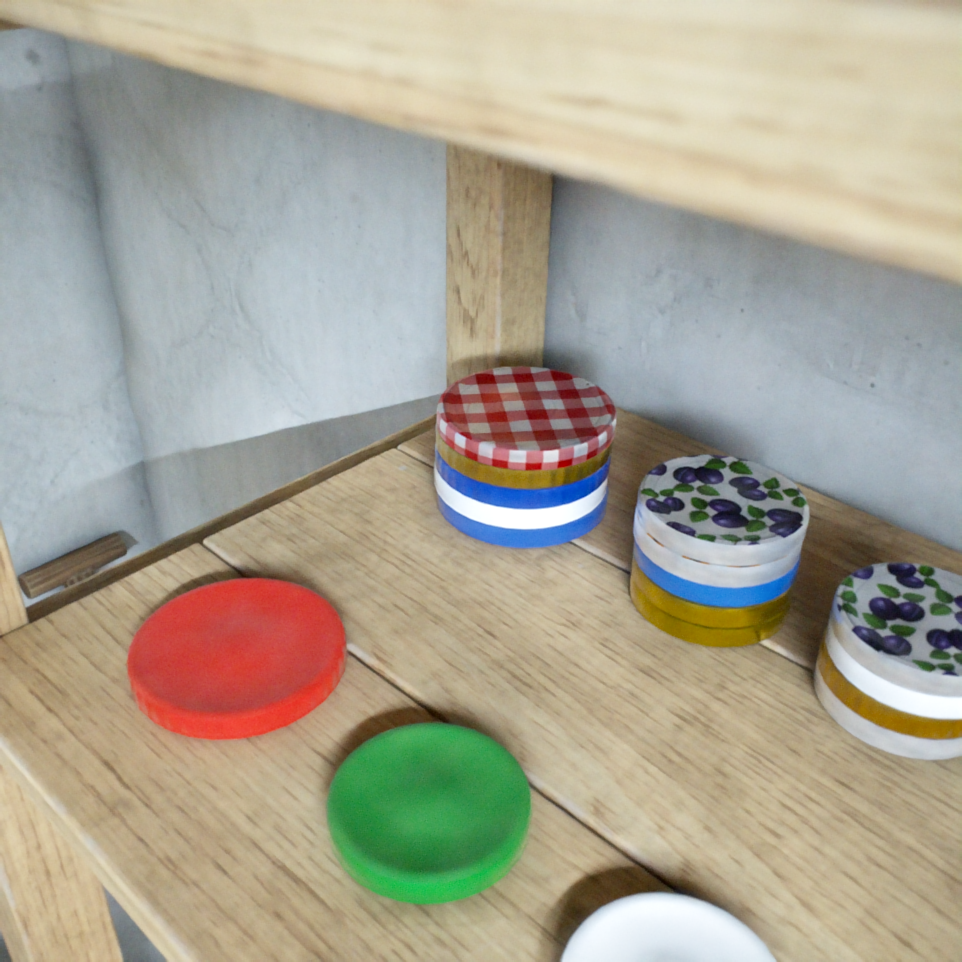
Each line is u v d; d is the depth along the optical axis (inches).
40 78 35.86
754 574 16.23
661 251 22.14
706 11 3.26
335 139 28.18
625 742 15.30
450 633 17.28
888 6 2.91
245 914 12.81
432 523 19.95
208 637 16.49
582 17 3.58
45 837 19.55
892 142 3.01
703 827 14.04
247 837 13.77
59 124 36.98
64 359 40.67
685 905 12.52
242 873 13.31
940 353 18.77
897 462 20.13
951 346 18.56
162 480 44.59
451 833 13.41
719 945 12.13
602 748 15.20
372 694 16.05
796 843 13.84
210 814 14.08
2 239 37.07
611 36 3.52
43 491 42.30
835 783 14.72
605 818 14.13
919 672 14.25
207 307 36.41
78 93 36.67
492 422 19.04
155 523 46.89
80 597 19.11
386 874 12.83
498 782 14.12
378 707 15.82
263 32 4.79
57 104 36.63
